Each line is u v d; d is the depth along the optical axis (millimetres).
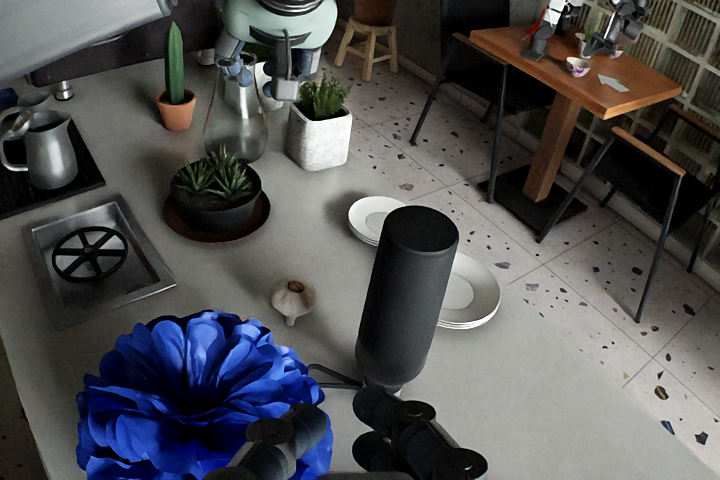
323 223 947
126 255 841
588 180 2815
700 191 2191
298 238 911
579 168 2842
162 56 1180
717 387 1941
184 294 789
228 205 871
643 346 2065
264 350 491
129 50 1120
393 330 579
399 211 553
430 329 594
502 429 693
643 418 725
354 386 704
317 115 1008
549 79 2015
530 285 2244
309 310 734
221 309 779
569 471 654
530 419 708
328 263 877
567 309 2168
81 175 950
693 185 2212
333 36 3903
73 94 1156
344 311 809
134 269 864
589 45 1981
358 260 892
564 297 2217
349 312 809
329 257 888
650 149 1891
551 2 1994
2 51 286
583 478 647
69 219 870
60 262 849
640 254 2504
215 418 418
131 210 905
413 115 3162
